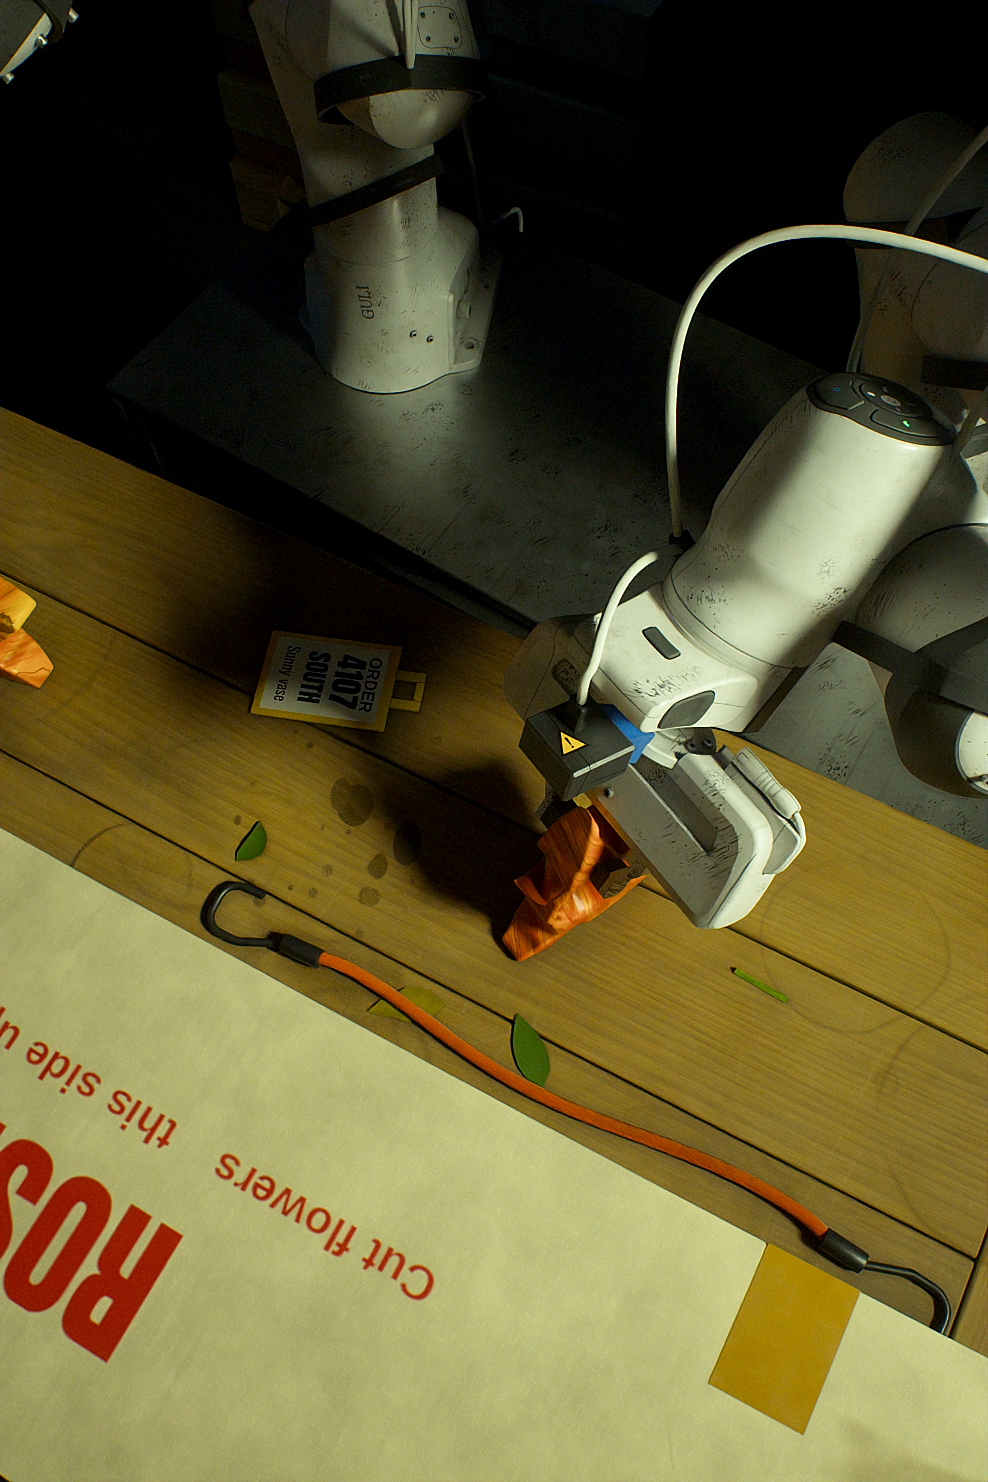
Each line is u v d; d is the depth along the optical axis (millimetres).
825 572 589
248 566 986
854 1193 771
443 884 866
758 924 851
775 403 1175
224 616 965
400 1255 600
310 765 907
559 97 1873
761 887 681
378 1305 590
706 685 613
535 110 1911
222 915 857
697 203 2424
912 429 561
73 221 2452
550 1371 577
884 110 2584
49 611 969
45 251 2415
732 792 663
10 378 2267
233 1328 586
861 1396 570
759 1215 766
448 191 2155
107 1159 621
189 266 2389
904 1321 584
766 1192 764
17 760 917
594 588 1083
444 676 940
